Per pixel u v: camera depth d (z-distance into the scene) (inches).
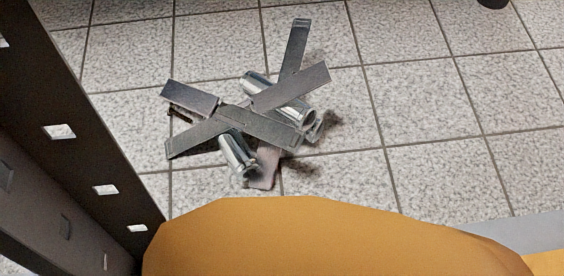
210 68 19.92
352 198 16.67
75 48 20.71
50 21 21.69
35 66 5.22
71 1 22.38
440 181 16.95
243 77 17.28
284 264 5.54
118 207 8.76
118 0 22.31
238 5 21.92
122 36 21.02
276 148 16.98
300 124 16.05
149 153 17.76
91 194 8.17
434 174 17.10
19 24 4.65
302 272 5.49
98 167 7.38
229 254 5.60
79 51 20.61
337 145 17.82
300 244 5.71
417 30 20.92
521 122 18.24
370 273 5.78
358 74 19.63
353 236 6.04
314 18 21.38
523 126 18.14
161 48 20.57
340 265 5.65
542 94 18.96
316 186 16.94
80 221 8.43
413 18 21.32
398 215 6.78
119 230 9.76
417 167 17.27
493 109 18.59
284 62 18.09
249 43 20.63
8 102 5.70
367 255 5.94
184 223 6.28
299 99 16.44
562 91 19.03
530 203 16.41
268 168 16.83
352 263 5.75
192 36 20.92
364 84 19.34
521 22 21.23
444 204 16.47
